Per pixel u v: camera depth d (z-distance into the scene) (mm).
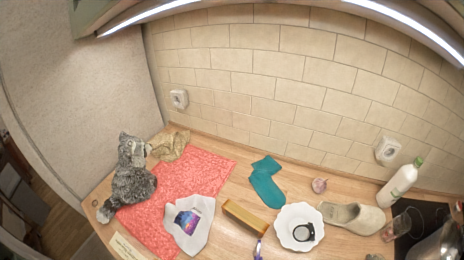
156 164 560
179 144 594
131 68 530
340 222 317
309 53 335
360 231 267
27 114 178
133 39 491
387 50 218
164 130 754
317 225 326
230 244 327
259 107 496
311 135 458
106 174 502
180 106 617
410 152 276
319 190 413
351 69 299
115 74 470
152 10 191
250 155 600
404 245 158
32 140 201
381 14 136
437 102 159
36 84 195
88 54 344
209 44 450
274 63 395
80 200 383
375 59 249
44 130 244
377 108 302
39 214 620
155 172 527
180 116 721
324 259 251
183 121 731
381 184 387
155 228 349
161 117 764
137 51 529
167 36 500
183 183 491
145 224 355
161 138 625
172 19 449
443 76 117
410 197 287
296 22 307
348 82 319
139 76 578
